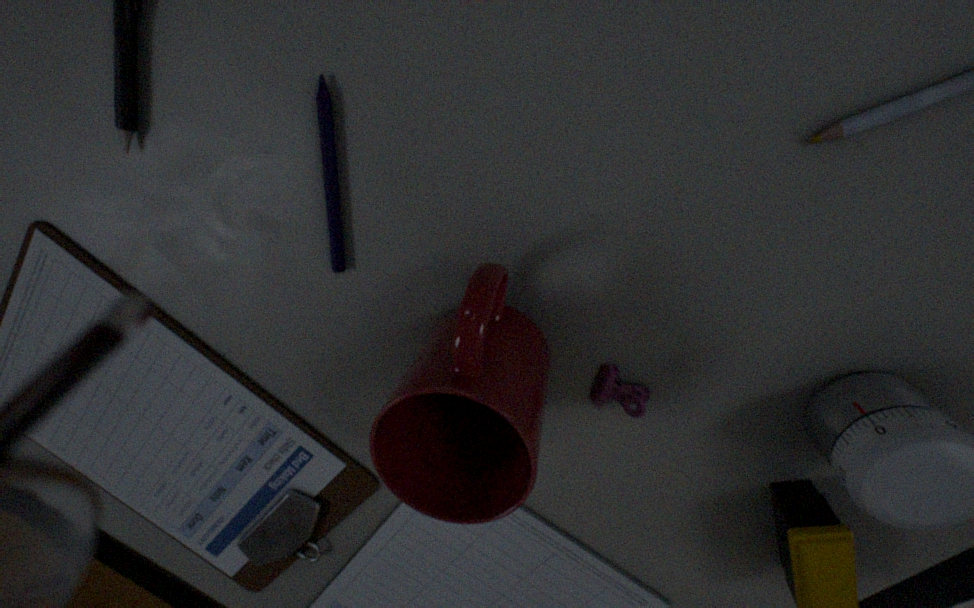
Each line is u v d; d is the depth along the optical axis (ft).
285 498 1.206
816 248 0.784
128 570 5.704
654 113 0.748
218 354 1.105
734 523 1.034
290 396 1.117
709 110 0.733
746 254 0.808
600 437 1.008
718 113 0.733
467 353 0.655
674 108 0.741
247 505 1.278
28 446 1.370
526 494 0.683
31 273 1.089
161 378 1.147
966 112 0.678
